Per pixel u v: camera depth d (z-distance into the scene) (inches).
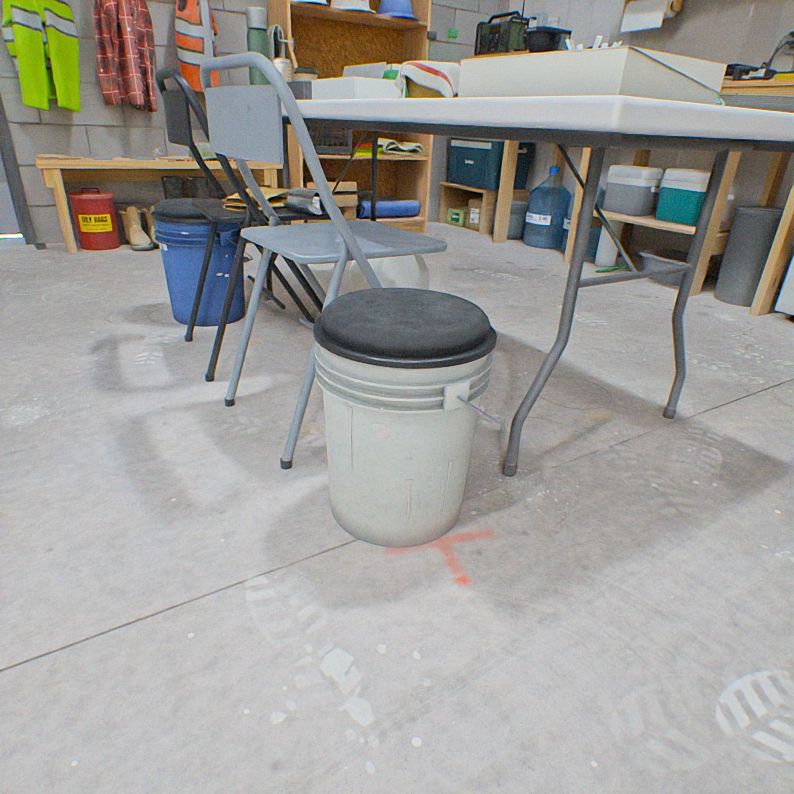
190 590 35.55
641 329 87.59
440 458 36.93
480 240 150.79
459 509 42.29
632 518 44.26
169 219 72.37
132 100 116.79
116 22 112.12
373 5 139.93
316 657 31.53
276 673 30.51
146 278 101.59
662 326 89.46
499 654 32.25
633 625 34.59
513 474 48.74
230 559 38.20
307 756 26.61
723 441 56.22
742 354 79.38
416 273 79.59
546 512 44.46
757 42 107.40
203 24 117.58
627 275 46.48
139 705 28.52
